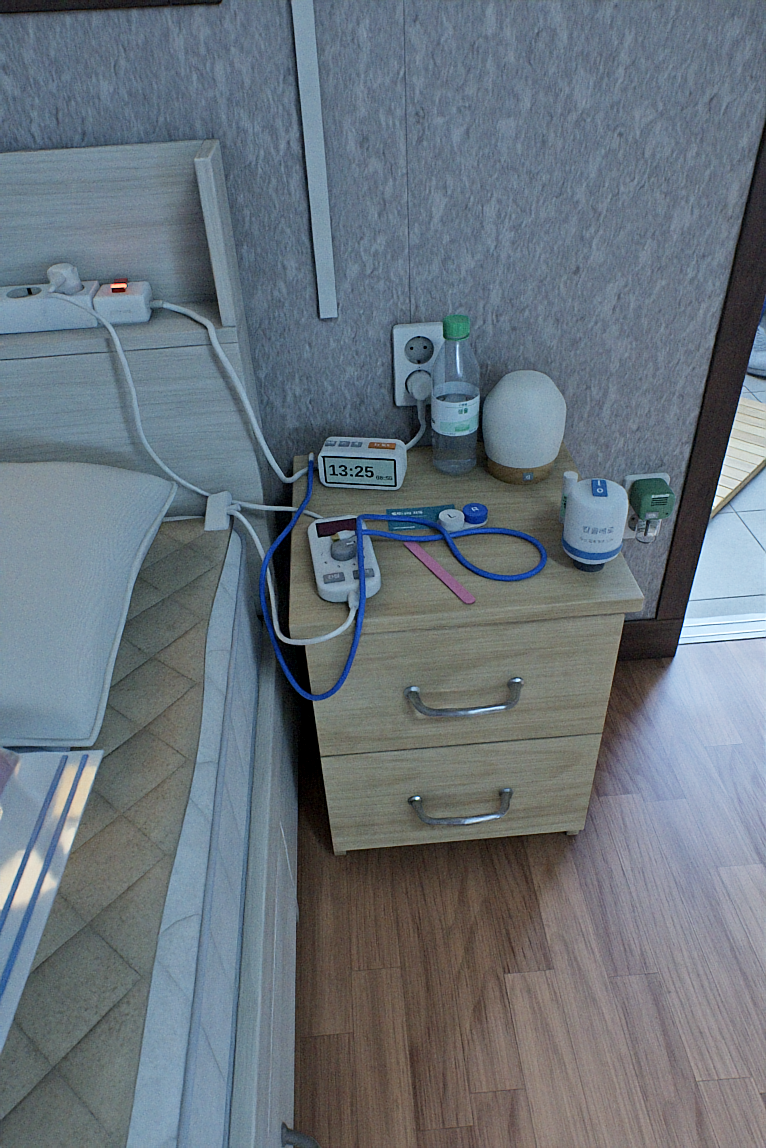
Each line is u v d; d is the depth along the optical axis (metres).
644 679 1.483
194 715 0.777
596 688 1.005
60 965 0.589
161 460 1.057
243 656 0.984
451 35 0.897
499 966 1.083
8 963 0.487
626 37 0.910
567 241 1.044
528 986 1.060
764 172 1.002
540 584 0.927
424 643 0.937
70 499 0.827
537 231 1.033
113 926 0.611
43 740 0.688
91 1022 0.557
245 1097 0.683
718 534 1.824
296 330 1.093
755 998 1.036
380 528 1.030
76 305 0.907
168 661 0.838
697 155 0.991
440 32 0.895
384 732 1.029
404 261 1.046
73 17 0.866
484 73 0.922
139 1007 0.563
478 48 0.907
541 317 1.104
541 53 0.914
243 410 1.021
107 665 0.743
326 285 1.046
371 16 0.882
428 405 1.175
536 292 1.082
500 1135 0.931
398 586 0.936
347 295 1.068
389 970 1.085
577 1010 1.034
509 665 0.969
